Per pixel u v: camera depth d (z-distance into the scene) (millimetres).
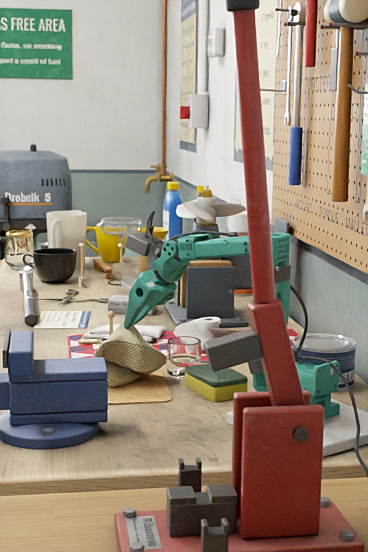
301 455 850
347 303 1553
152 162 4009
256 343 842
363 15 1323
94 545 877
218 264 1785
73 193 3980
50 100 3892
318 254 1717
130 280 2150
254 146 809
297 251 1865
